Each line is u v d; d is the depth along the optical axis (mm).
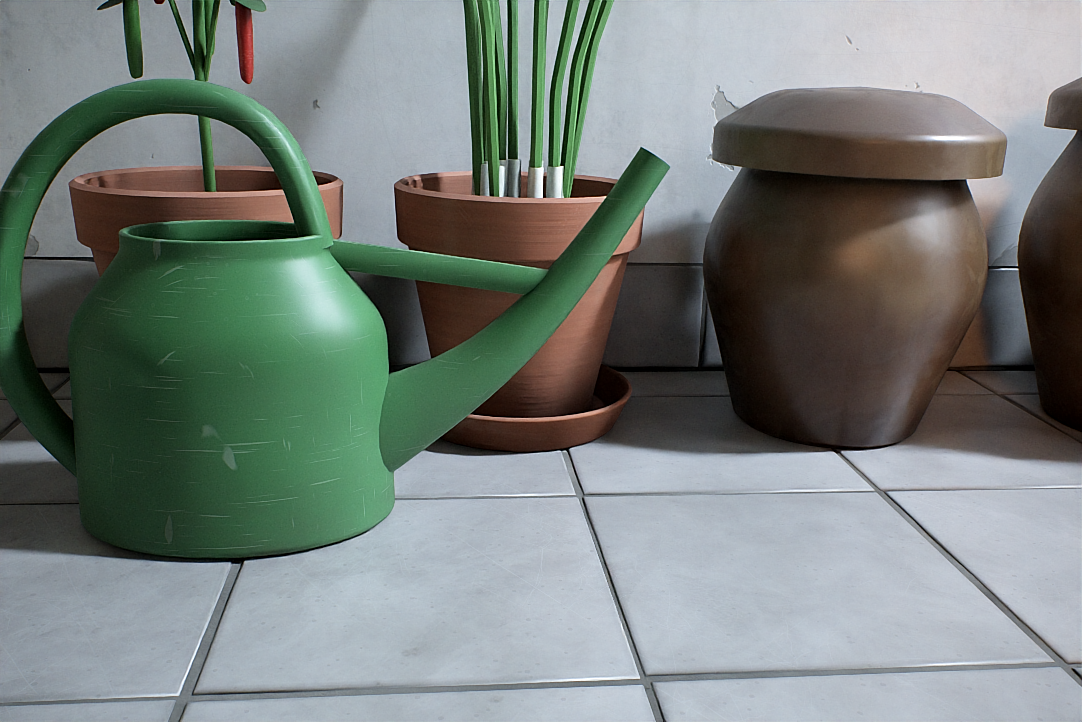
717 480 659
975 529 598
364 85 805
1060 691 440
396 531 572
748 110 703
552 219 639
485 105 669
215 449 512
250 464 518
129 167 804
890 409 703
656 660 454
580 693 428
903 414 711
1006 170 882
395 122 815
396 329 864
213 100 510
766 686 437
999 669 456
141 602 489
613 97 828
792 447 722
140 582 508
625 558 549
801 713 419
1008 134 873
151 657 444
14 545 542
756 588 521
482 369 563
